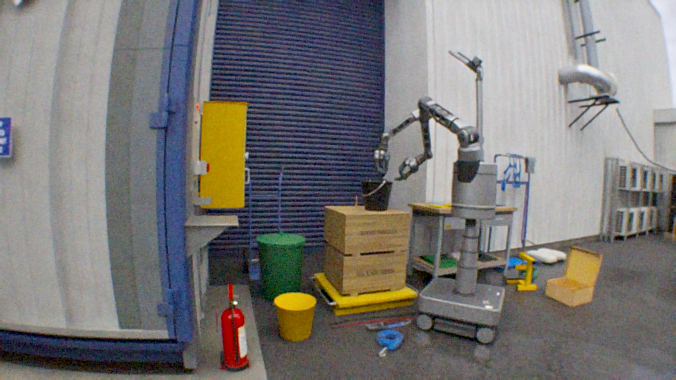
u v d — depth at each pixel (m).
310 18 4.197
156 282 1.343
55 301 1.170
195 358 1.519
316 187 4.469
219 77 3.899
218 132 2.243
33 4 1.010
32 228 1.145
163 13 1.231
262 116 4.137
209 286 3.012
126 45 1.200
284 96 4.203
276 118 4.199
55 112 1.131
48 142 1.112
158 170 1.304
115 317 1.317
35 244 1.154
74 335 1.210
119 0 1.179
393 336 2.152
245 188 4.156
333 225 2.812
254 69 4.034
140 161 1.277
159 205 1.319
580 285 2.632
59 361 1.349
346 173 4.589
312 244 4.527
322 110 4.389
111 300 1.307
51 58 1.068
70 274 1.228
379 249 2.659
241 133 2.298
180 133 1.324
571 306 2.424
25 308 1.141
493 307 1.981
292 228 4.422
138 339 1.383
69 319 1.221
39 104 1.106
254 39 3.986
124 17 1.177
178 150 1.329
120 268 1.288
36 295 1.164
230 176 2.303
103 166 1.253
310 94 4.312
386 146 2.684
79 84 1.170
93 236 1.260
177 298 1.369
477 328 2.080
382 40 4.552
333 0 4.271
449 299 2.170
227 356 1.660
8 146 1.032
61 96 1.144
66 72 1.138
